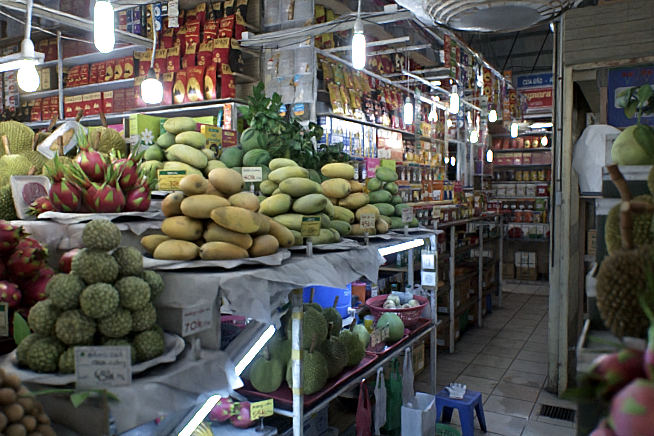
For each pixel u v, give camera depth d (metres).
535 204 8.893
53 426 1.279
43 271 1.809
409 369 2.872
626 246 1.092
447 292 4.819
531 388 3.873
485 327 5.574
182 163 2.403
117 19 4.548
